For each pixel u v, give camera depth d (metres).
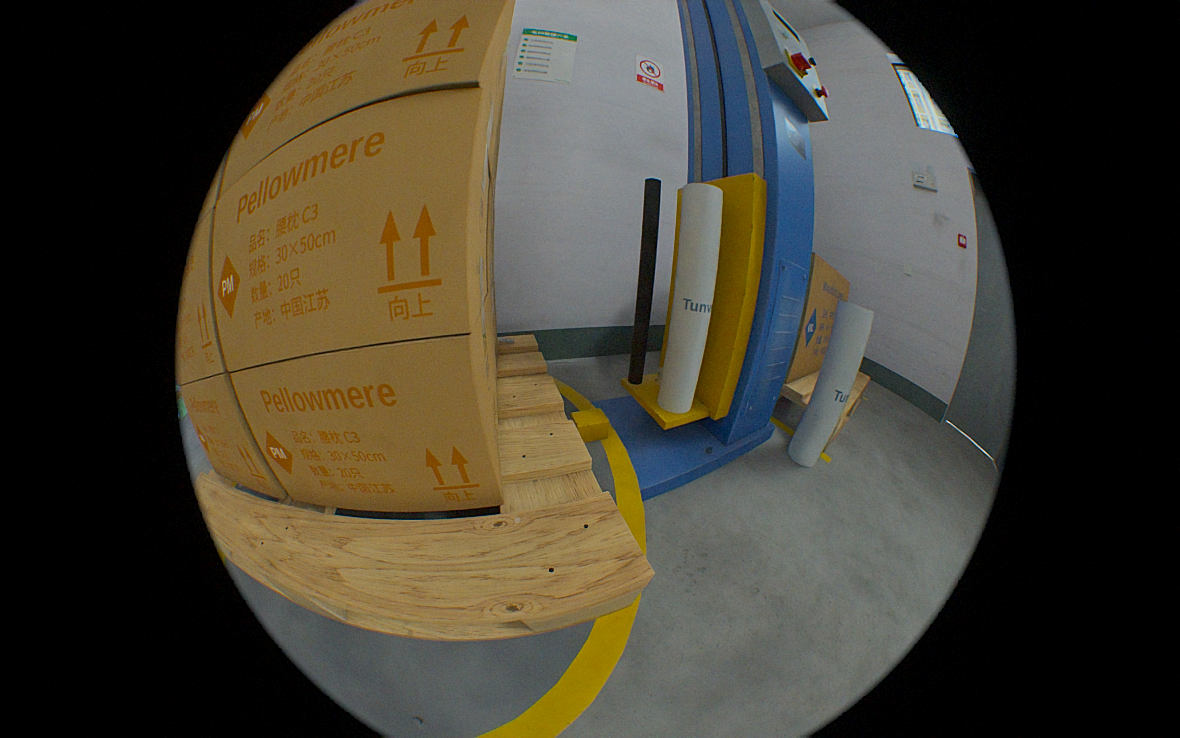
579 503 0.261
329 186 0.077
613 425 0.688
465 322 0.167
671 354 0.529
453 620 0.110
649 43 0.638
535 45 0.524
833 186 1.184
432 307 0.153
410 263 0.134
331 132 0.053
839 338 0.440
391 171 0.100
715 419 0.569
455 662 0.115
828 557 0.263
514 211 0.900
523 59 0.556
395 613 0.091
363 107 0.059
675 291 0.495
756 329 0.488
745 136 0.370
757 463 0.591
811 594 0.206
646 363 1.262
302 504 0.137
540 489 0.299
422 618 0.100
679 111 0.908
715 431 0.634
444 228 0.136
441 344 0.163
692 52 0.351
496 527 0.216
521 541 0.206
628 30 0.565
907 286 0.771
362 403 0.147
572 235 1.032
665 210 1.136
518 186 0.860
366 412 0.151
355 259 0.112
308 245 0.085
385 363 0.148
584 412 0.601
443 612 0.114
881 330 1.088
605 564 0.190
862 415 0.763
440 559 0.163
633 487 0.450
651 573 0.179
